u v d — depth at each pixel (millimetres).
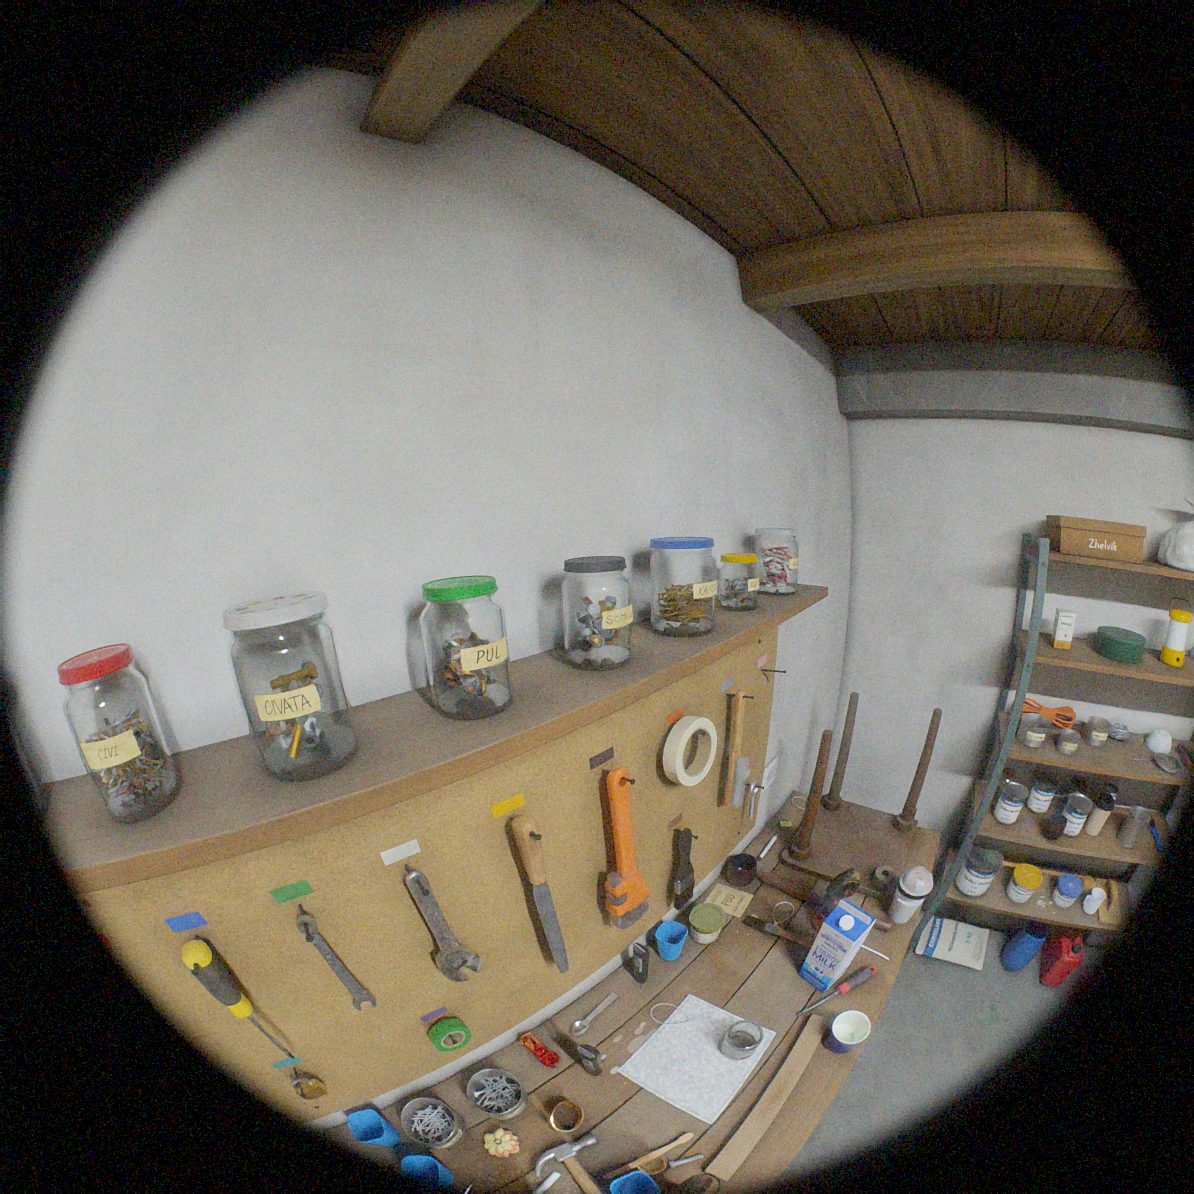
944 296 705
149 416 184
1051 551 786
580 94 295
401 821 357
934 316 828
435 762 270
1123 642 607
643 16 159
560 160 408
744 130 352
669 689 644
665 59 229
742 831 972
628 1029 563
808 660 1227
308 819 200
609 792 532
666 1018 584
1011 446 966
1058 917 632
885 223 501
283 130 162
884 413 1241
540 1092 408
